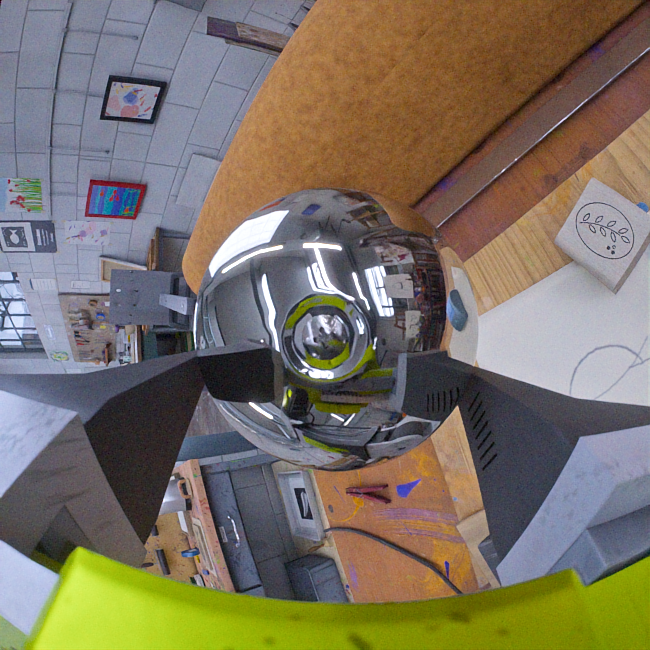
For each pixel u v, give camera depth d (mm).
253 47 1068
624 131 145
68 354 3782
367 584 372
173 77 1409
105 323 3341
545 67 171
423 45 161
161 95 1464
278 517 1894
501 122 226
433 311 73
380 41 161
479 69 177
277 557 1746
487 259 252
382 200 78
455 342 75
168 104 1562
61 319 3046
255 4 1153
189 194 2267
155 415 66
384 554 352
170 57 1284
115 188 1916
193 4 987
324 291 71
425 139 238
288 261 73
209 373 84
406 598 316
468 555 261
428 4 134
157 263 2331
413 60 171
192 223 2602
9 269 2057
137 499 55
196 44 1271
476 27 145
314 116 212
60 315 2976
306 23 174
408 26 149
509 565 50
